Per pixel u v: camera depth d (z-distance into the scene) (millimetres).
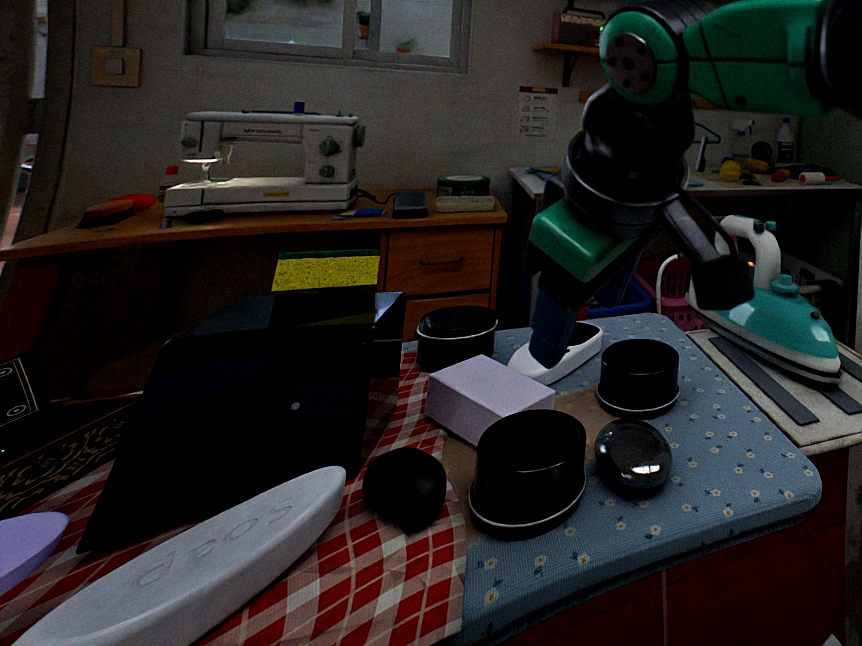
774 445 505
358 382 436
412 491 390
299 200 1658
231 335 421
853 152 2502
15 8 1705
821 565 1465
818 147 2724
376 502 402
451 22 2239
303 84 1976
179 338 419
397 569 370
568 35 2196
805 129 2825
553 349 290
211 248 1896
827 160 2658
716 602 1348
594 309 1882
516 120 2277
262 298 481
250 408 424
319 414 432
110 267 1823
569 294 252
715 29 191
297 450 430
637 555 389
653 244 2549
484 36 2217
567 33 2194
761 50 184
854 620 823
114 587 359
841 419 572
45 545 355
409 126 2117
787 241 2863
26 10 1729
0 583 346
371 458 462
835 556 1495
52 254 1396
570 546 385
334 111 2016
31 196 1768
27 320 1418
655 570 399
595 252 240
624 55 209
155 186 1841
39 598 405
